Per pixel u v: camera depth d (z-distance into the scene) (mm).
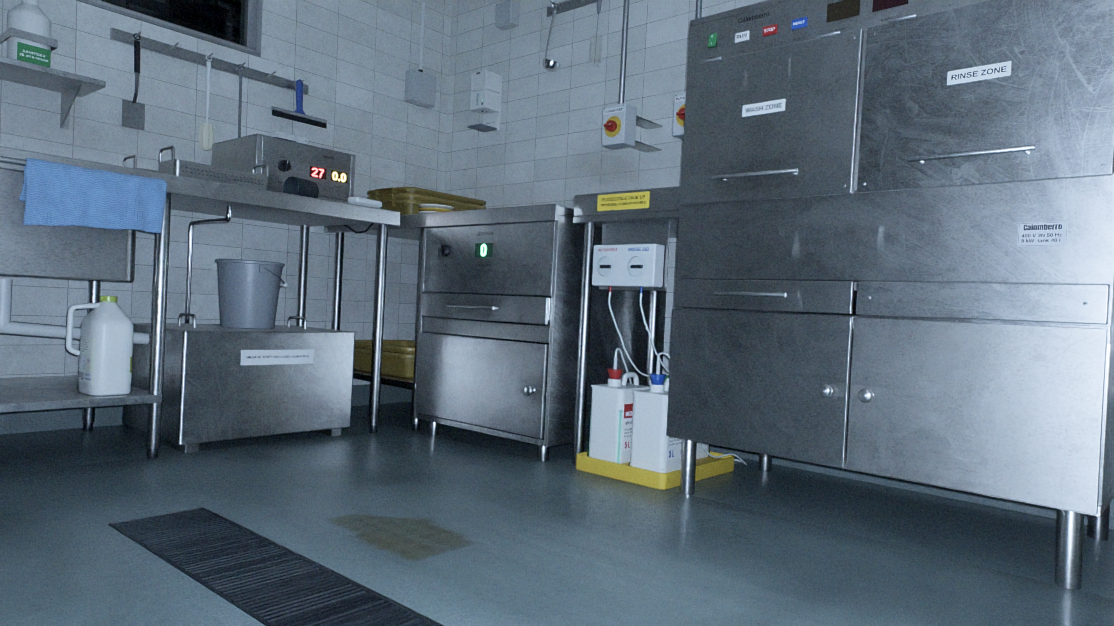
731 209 2012
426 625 1184
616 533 1708
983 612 1364
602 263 2328
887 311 1723
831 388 1805
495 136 3605
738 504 2031
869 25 1784
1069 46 1510
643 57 3031
